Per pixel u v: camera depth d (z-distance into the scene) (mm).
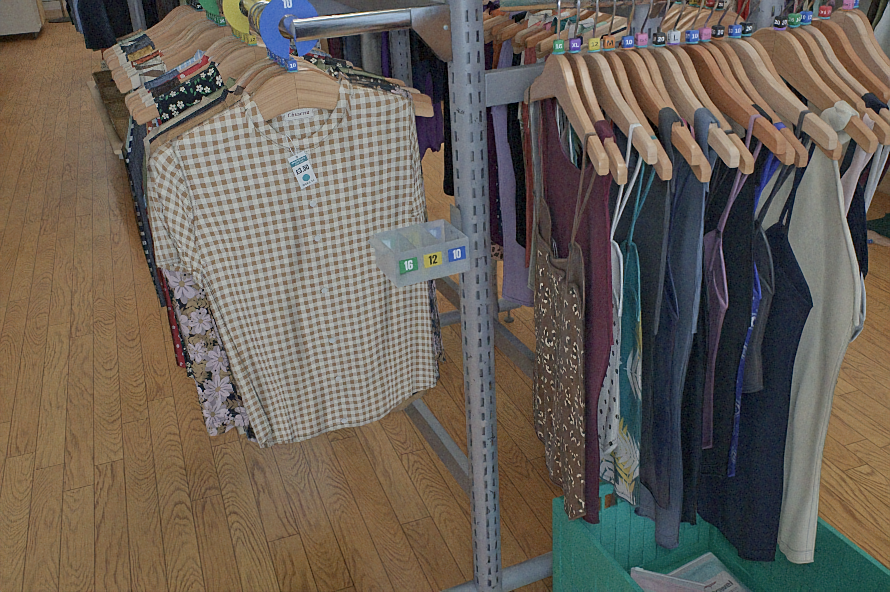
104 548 2074
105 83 4672
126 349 2961
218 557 2026
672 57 1120
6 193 4571
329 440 2423
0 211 4317
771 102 1109
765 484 1320
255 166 1348
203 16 2009
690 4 1695
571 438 1276
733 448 1292
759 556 1370
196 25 1848
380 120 1401
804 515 1340
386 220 1468
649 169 1110
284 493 2224
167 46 1858
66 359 2919
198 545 2066
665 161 998
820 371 1261
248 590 1927
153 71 1750
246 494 2229
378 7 1612
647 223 1141
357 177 1420
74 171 4866
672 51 1151
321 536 2072
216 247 1373
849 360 2659
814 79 1159
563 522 1692
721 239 1154
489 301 1499
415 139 1437
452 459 1789
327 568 1976
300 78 1322
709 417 1252
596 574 1611
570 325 1210
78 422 2570
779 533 1440
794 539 1369
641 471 1366
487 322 1556
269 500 2202
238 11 1494
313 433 1565
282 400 1521
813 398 1283
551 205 1345
